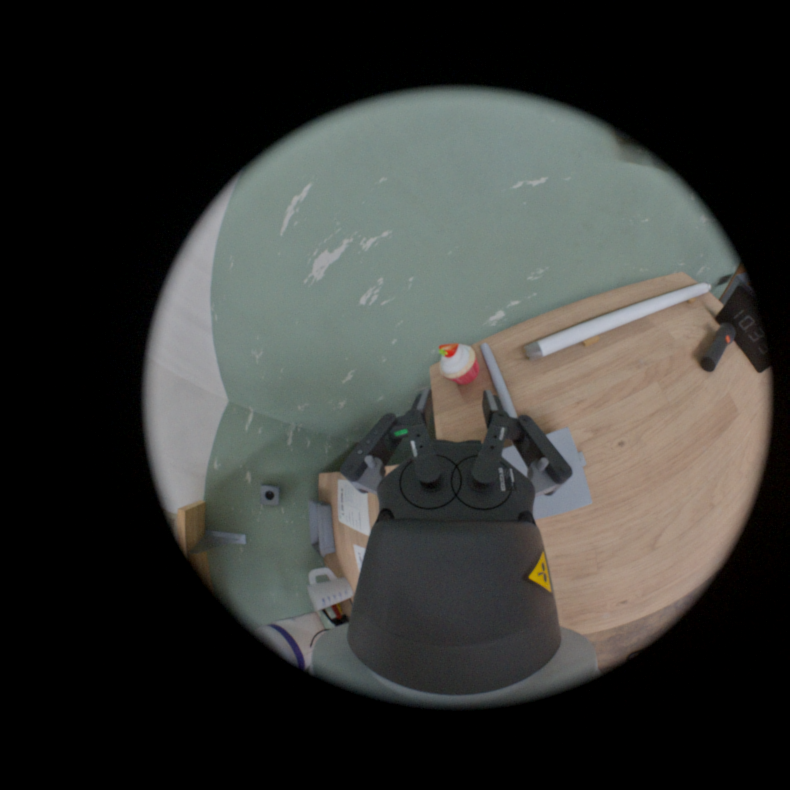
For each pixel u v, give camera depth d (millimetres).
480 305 235
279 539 209
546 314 238
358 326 222
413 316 234
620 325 154
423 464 68
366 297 183
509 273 186
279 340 176
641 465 96
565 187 58
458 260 164
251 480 226
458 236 134
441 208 99
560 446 123
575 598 59
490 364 236
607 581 53
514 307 244
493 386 238
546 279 193
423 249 143
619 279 166
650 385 114
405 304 211
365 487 68
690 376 72
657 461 84
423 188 74
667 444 81
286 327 164
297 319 164
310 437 541
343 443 701
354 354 272
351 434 667
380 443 91
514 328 261
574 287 202
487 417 131
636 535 64
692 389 68
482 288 207
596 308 189
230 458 175
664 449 82
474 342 311
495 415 113
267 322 136
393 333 255
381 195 70
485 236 135
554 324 223
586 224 97
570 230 113
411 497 60
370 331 238
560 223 107
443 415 262
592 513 108
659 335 114
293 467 413
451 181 70
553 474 70
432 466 67
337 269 131
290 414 401
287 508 308
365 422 567
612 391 145
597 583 58
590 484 124
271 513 240
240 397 233
